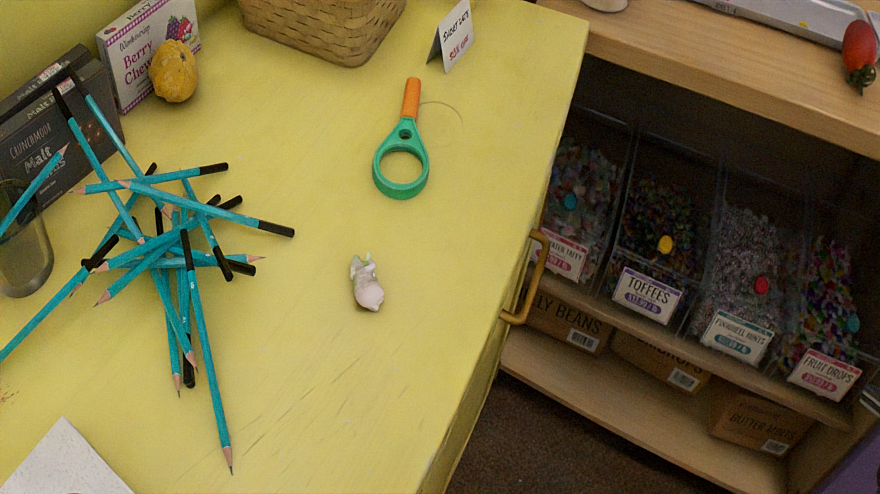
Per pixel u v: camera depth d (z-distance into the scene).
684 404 0.799
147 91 0.671
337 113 0.590
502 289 0.380
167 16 0.676
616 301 0.801
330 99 0.611
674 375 0.829
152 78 0.623
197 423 0.344
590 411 0.877
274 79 0.659
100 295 0.444
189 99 0.654
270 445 0.324
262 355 0.381
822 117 0.413
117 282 0.392
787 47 0.511
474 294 0.384
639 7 0.663
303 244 0.460
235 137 0.587
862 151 0.373
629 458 0.841
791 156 0.804
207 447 0.329
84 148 0.497
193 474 0.314
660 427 0.788
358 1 0.598
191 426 0.342
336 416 0.333
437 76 0.608
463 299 0.383
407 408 0.326
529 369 0.998
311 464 0.309
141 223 0.507
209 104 0.640
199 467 0.318
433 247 0.429
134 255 0.413
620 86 1.122
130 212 0.520
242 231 0.483
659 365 0.858
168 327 0.404
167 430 0.342
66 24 0.616
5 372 0.386
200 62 0.713
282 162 0.545
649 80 1.057
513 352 1.042
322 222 0.475
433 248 0.428
